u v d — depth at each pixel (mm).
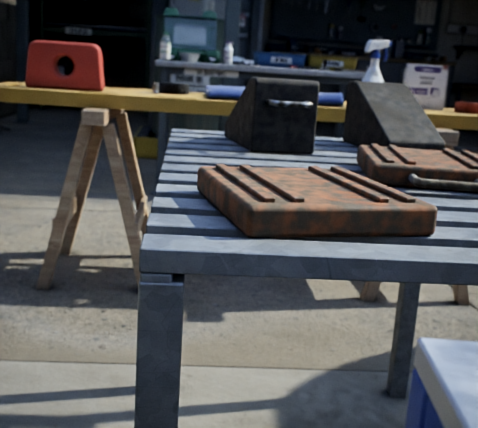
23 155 4829
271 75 3718
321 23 9019
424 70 2349
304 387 1662
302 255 581
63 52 2141
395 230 658
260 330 1994
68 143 5572
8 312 2004
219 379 1675
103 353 1776
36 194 3602
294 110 1194
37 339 1834
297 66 3875
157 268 575
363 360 1837
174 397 604
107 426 1434
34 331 1884
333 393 1642
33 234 2842
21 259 2503
